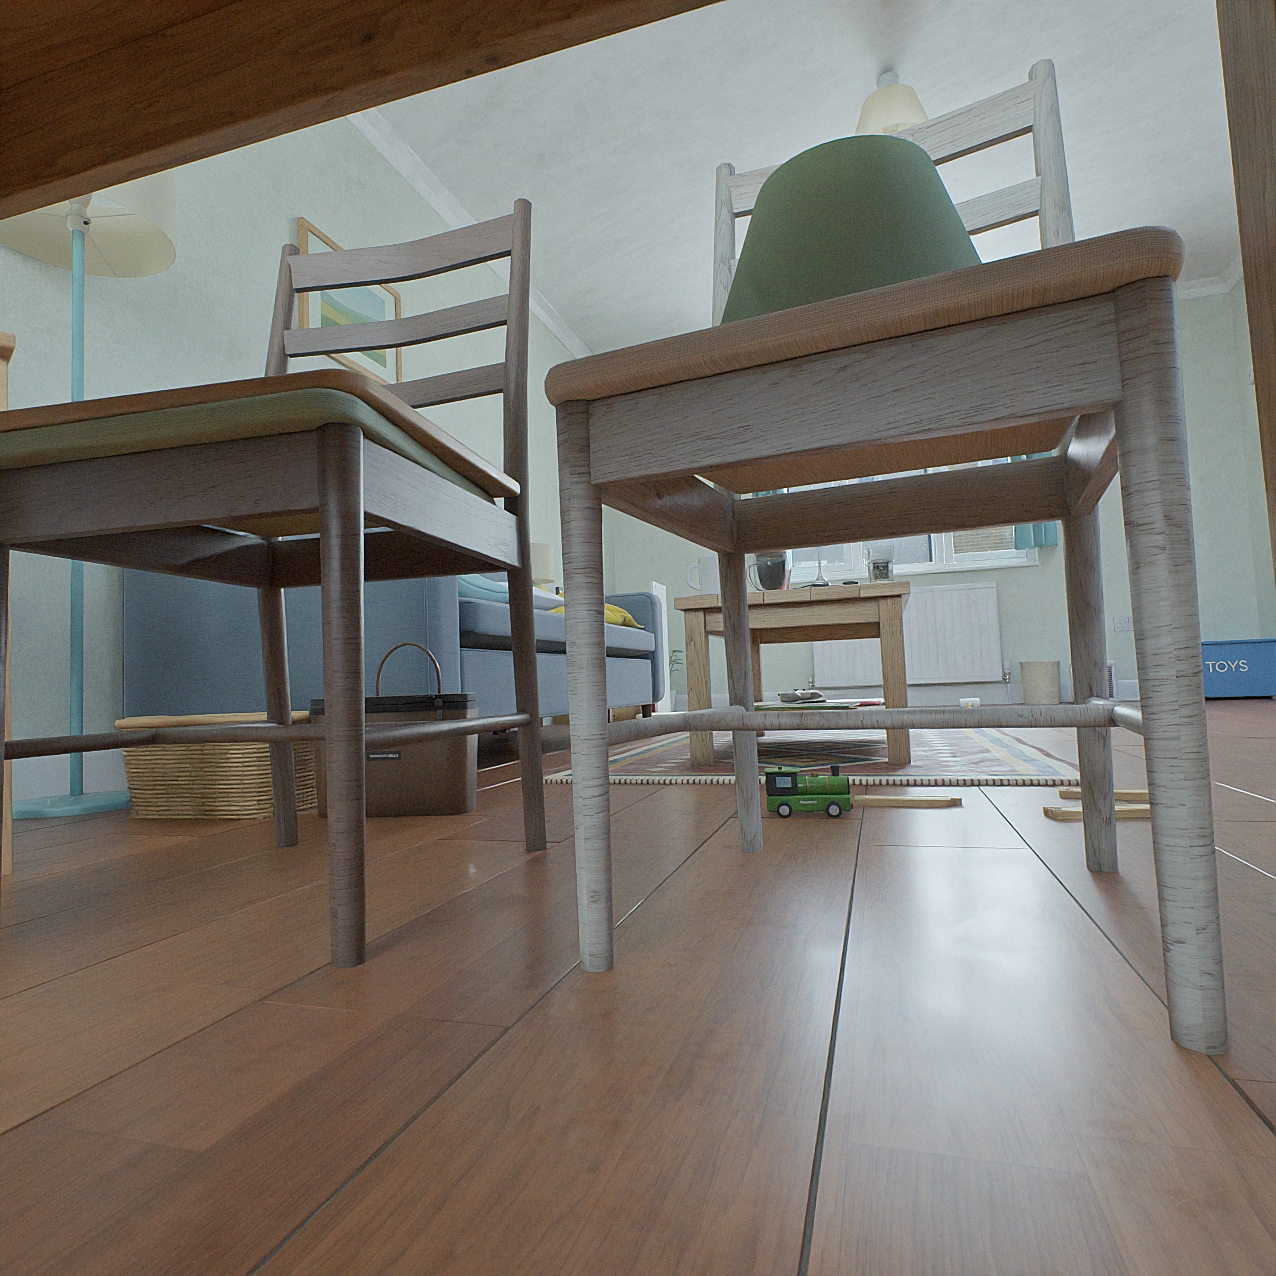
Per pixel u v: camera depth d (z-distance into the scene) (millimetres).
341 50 550
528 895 791
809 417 524
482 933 674
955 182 3528
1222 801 1166
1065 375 462
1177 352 440
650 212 3665
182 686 1816
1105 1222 294
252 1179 340
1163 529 432
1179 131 3247
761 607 1899
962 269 465
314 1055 456
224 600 1791
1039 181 846
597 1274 278
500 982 560
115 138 613
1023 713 635
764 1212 307
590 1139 361
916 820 1108
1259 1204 301
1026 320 471
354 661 619
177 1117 394
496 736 3459
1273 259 374
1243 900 683
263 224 2463
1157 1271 270
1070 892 728
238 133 586
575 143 3179
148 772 1394
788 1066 421
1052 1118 363
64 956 654
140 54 609
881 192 604
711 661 5348
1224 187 3643
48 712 1746
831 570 5209
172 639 1829
